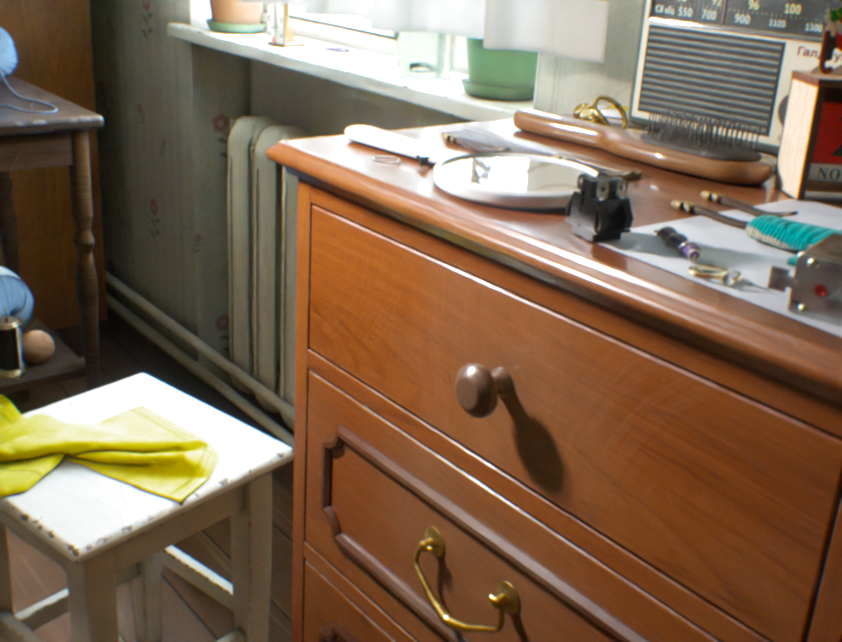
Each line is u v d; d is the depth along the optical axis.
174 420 1.293
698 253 0.534
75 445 1.174
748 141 0.819
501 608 0.653
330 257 0.757
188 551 1.743
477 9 1.212
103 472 1.162
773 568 0.494
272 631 1.563
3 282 1.922
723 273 0.504
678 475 0.530
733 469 0.502
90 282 1.761
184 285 2.221
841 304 0.443
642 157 0.745
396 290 0.699
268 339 1.956
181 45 2.024
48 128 1.614
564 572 0.615
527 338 0.603
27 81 2.129
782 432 0.476
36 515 1.077
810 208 0.664
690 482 0.525
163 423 1.278
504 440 0.637
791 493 0.478
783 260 0.552
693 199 0.671
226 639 1.304
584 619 0.608
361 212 0.715
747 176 0.704
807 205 0.671
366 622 0.814
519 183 0.640
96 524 1.068
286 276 1.839
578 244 0.560
